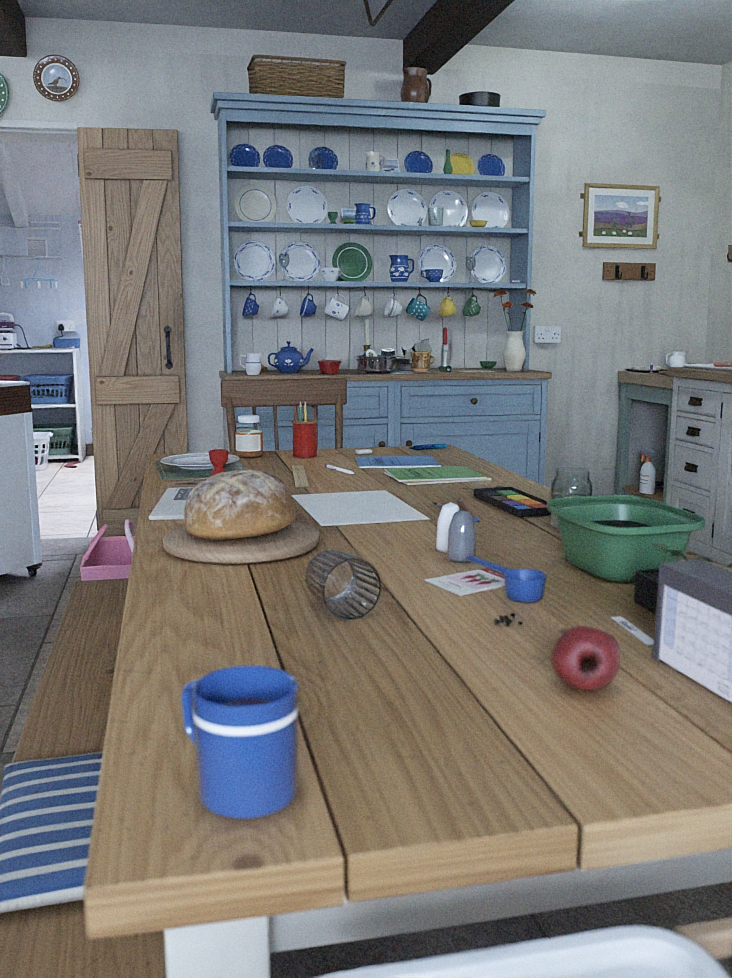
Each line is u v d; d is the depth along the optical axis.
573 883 0.775
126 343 4.115
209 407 4.342
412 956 1.580
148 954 0.947
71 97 3.961
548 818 0.671
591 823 0.664
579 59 4.425
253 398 2.910
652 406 4.860
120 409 4.184
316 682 0.926
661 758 0.762
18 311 7.174
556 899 0.774
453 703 0.875
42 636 3.195
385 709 0.862
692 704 0.871
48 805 1.167
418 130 4.300
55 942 0.963
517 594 1.181
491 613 1.144
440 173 4.360
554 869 0.664
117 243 4.047
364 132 4.246
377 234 4.348
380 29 4.069
